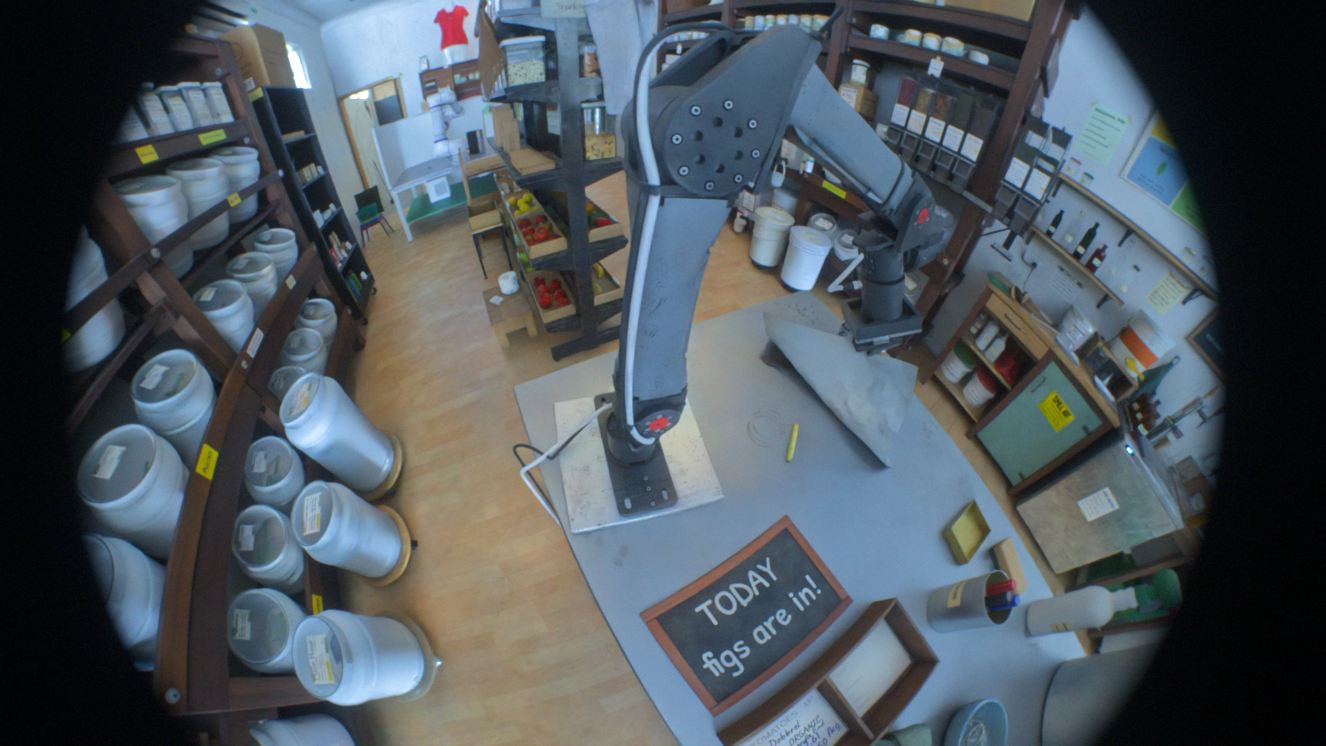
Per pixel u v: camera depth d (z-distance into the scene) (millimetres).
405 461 1348
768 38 94
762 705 237
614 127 1078
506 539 1171
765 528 391
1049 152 587
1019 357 1229
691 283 231
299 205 1108
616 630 310
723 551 374
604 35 684
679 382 313
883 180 192
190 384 350
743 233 2861
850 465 445
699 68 158
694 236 198
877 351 385
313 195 1413
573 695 791
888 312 322
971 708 142
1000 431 1200
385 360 1774
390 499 1212
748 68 107
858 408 457
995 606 182
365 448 1041
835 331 643
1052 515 783
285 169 903
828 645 280
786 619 306
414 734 559
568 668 861
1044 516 833
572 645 922
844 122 149
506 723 681
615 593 340
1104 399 553
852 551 359
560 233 1367
